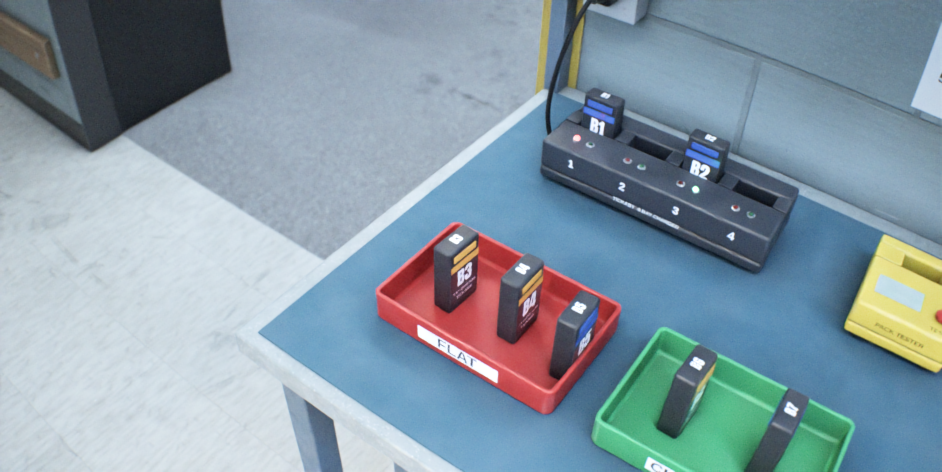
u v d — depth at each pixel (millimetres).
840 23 817
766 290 801
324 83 2700
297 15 3097
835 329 760
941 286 738
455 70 2794
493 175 930
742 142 979
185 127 2475
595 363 721
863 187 904
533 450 647
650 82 1016
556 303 772
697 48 947
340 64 2803
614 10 945
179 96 2589
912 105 811
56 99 2339
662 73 998
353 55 2855
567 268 816
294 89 2665
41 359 1727
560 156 887
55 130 2448
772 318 770
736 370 682
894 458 641
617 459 642
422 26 3047
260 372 1749
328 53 2862
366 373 702
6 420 1585
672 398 627
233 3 3178
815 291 801
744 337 750
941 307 715
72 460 1528
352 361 712
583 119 912
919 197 863
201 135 2444
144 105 2475
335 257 817
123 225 2105
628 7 931
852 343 746
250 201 2205
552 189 914
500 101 2649
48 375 1693
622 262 826
